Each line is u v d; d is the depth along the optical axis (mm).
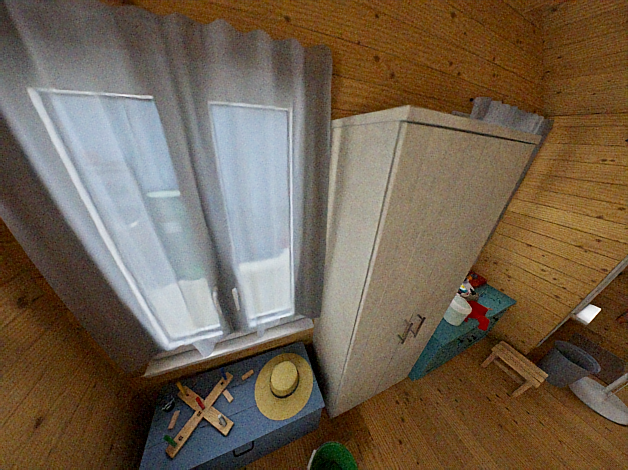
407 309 856
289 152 643
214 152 578
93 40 353
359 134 566
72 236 536
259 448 991
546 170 1349
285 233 840
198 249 703
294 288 1041
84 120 418
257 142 596
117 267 614
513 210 1572
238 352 1210
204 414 931
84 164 481
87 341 784
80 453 660
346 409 1258
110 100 403
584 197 1196
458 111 984
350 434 1221
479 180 615
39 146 401
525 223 1507
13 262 560
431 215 596
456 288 987
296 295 1078
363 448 1159
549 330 1432
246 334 1113
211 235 727
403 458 1119
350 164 636
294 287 1037
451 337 1262
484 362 1622
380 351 973
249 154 623
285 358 1237
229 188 654
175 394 1011
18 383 522
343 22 625
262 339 1093
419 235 620
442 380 1546
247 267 783
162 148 509
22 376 535
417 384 1516
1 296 517
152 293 753
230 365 1178
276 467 1065
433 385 1512
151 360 937
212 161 582
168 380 1087
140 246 608
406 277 714
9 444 473
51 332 643
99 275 621
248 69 504
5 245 542
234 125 526
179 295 766
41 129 397
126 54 407
